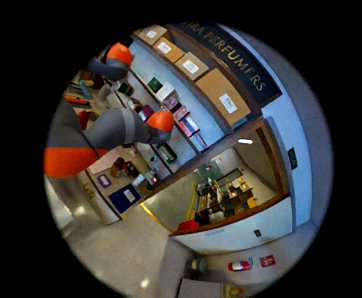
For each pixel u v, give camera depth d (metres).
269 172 1.686
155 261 0.915
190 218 2.215
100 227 0.688
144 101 0.713
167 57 0.384
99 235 0.626
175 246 1.357
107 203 0.414
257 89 0.465
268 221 0.791
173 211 1.932
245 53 0.365
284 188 0.666
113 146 0.210
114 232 0.789
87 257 0.391
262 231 0.867
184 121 0.543
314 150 0.410
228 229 0.973
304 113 0.360
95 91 0.645
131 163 0.733
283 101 0.438
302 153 0.512
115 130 0.187
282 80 0.359
